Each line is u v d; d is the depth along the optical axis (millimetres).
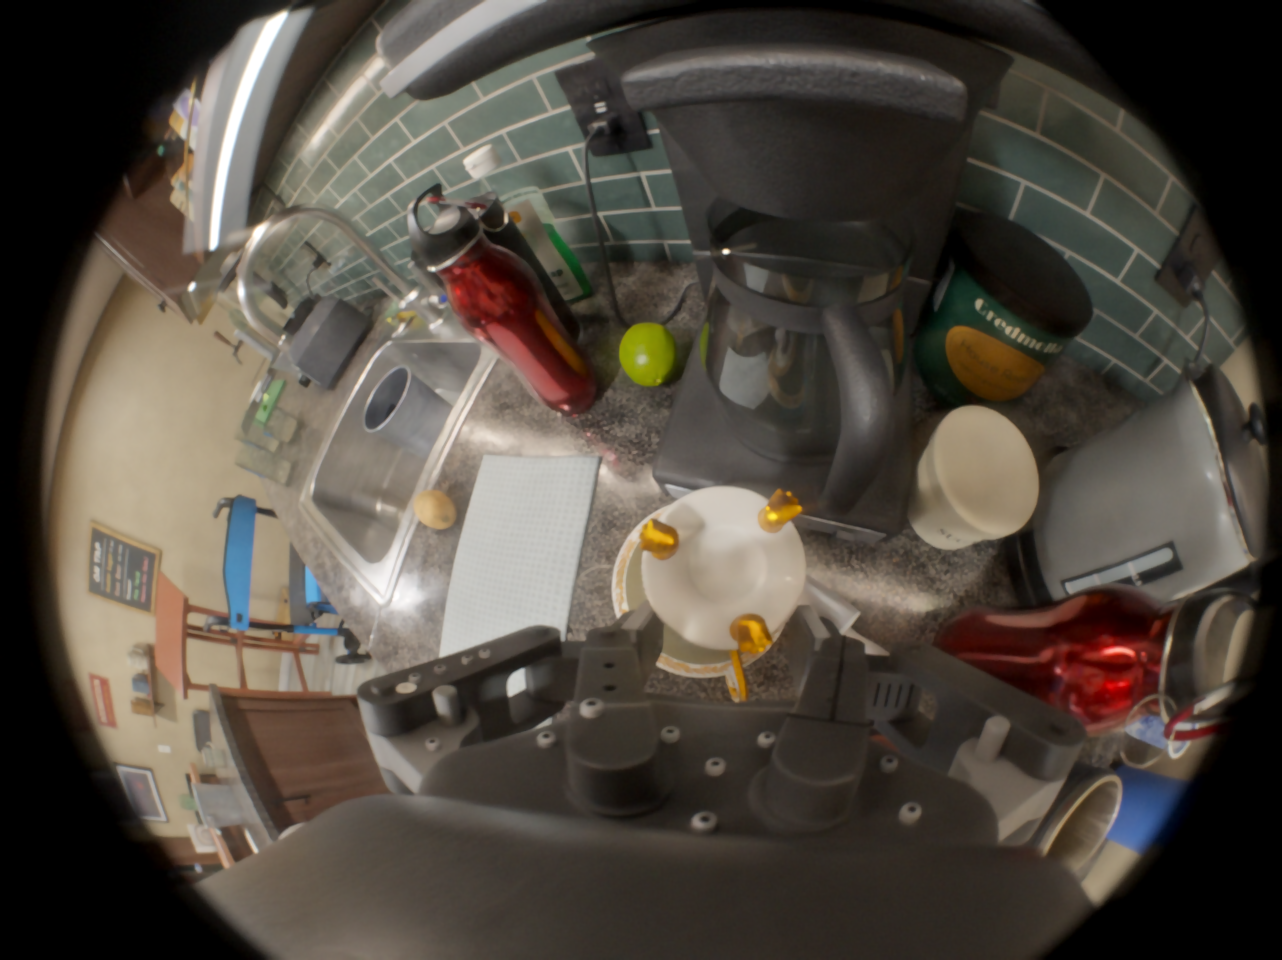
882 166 66
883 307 132
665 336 321
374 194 374
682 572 122
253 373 1222
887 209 87
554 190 353
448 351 544
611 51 53
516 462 370
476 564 342
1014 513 165
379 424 594
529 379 310
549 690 88
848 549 262
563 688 88
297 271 660
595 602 303
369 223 450
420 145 284
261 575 1456
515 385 420
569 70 187
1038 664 90
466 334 495
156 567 675
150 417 601
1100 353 192
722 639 113
